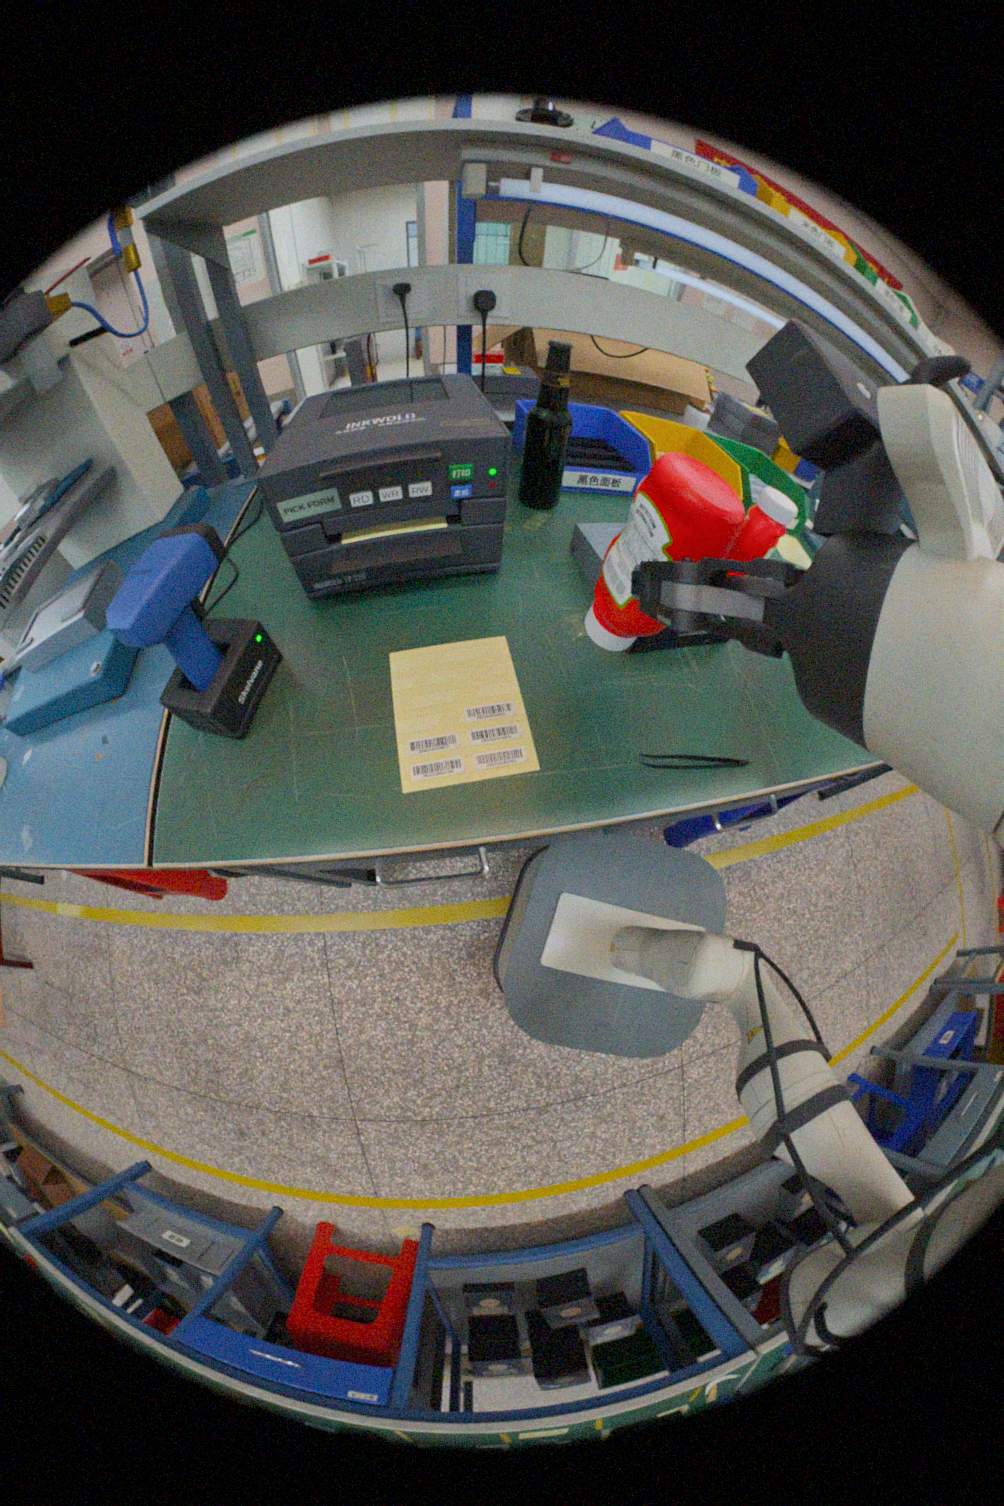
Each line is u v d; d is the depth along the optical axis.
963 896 0.926
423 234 0.623
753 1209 0.429
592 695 0.332
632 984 0.640
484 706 0.322
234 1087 0.736
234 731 0.289
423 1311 0.386
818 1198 0.068
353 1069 0.804
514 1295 0.361
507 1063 0.831
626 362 0.548
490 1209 0.637
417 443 0.222
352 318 0.282
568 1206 0.637
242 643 0.274
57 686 0.274
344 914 0.957
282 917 0.942
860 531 0.063
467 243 0.202
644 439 0.403
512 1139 0.742
